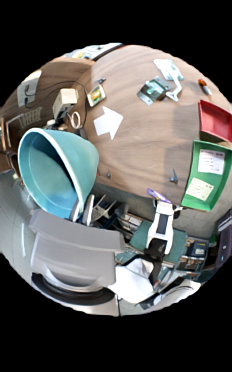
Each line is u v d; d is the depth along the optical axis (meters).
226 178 0.072
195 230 0.946
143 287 0.116
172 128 0.144
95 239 0.064
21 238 0.578
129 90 0.133
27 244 0.651
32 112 0.190
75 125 0.341
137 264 0.271
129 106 0.169
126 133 0.230
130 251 1.474
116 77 0.112
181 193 0.216
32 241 0.922
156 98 0.117
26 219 1.335
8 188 0.954
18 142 0.295
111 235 0.074
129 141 0.241
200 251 0.609
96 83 0.148
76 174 0.082
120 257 1.444
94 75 0.120
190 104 0.075
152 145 0.204
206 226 0.726
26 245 0.592
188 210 0.927
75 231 0.061
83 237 0.060
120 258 1.419
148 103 0.136
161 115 0.140
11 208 0.796
